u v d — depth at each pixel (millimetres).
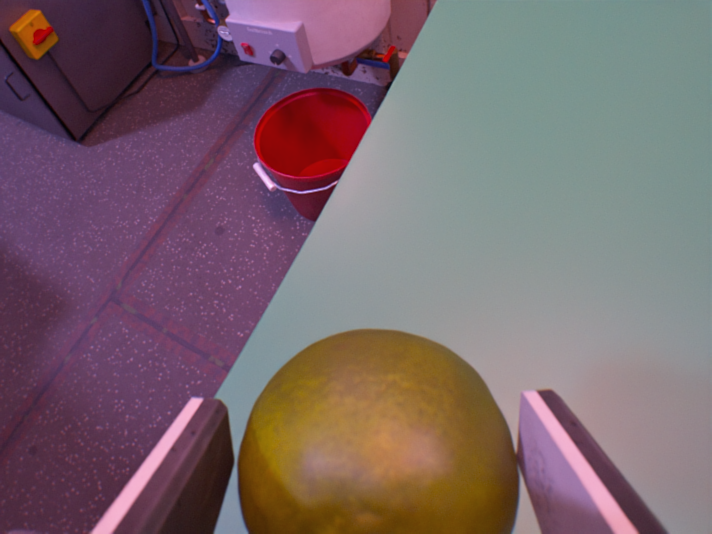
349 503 83
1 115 1994
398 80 527
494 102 478
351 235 417
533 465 92
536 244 372
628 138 413
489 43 535
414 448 86
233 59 1867
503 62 511
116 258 1376
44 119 1665
